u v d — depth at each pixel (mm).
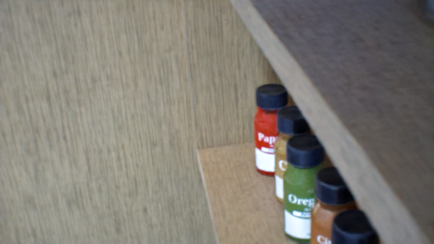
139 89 765
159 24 734
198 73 745
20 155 782
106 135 786
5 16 705
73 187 811
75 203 822
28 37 719
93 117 773
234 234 616
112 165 805
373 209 176
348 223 446
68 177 804
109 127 782
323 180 502
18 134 769
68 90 753
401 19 298
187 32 722
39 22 713
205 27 722
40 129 770
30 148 779
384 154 179
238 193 685
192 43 728
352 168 191
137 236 857
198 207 850
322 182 499
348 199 496
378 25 291
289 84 268
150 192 830
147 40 740
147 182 822
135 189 825
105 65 746
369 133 191
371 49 261
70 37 726
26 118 761
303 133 617
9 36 715
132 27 731
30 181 799
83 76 748
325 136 219
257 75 756
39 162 789
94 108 768
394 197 159
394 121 198
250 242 602
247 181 707
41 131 772
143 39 739
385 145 184
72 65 741
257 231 617
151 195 832
